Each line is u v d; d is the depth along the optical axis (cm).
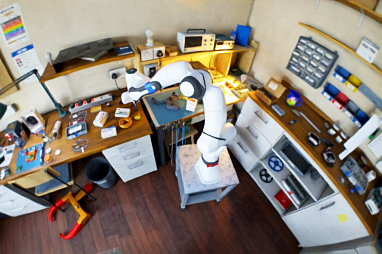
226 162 111.0
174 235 119.8
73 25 81.5
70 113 113.5
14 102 86.1
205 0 114.9
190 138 198.6
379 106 63.9
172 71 71.8
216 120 72.8
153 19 109.2
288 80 137.1
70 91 114.1
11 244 71.0
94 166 138.4
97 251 98.9
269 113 111.3
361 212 53.5
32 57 77.0
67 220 111.6
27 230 89.7
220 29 145.3
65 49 86.6
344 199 65.1
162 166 168.4
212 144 76.1
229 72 179.5
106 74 123.1
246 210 139.2
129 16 98.5
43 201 108.5
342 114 95.8
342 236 63.7
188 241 116.8
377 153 68.6
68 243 96.5
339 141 91.1
